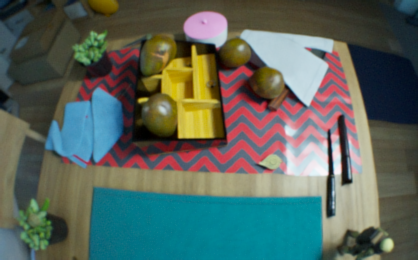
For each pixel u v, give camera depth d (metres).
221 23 0.541
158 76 0.447
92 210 0.425
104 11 1.556
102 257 0.390
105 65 0.510
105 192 0.438
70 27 1.411
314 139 0.489
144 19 1.641
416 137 1.309
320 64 0.551
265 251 0.407
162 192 0.447
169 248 0.406
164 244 0.408
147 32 1.581
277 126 0.495
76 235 0.406
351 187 0.454
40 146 1.252
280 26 1.603
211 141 0.432
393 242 1.076
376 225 0.424
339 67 0.561
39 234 0.339
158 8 1.688
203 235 0.417
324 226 0.427
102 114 0.497
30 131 0.598
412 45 1.643
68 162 0.462
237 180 0.459
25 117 1.334
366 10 1.767
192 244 0.410
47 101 1.380
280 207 0.436
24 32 1.163
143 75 0.455
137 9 1.698
